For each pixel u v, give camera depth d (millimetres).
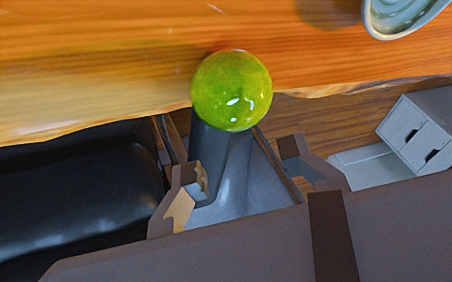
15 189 492
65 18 159
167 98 227
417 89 2050
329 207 119
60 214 487
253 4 197
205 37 201
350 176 2181
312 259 110
